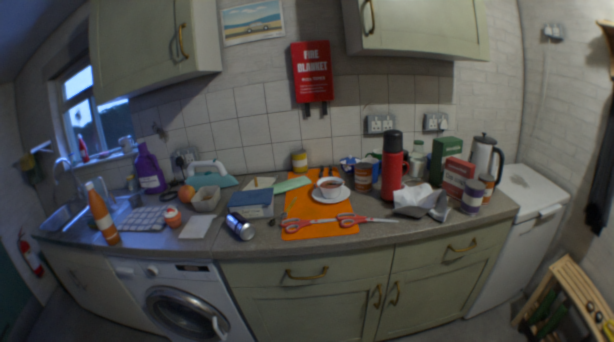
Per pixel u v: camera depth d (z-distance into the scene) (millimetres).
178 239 746
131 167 1196
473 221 676
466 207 692
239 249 689
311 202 903
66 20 695
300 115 1118
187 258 745
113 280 829
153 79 733
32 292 865
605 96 329
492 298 980
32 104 893
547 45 670
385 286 811
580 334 347
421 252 745
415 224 706
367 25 688
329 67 986
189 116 1094
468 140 1183
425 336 1071
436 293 879
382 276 784
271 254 694
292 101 1088
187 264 755
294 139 1167
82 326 1003
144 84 737
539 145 976
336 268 755
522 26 819
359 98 1088
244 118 1114
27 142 1023
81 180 1216
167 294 794
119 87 727
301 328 935
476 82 1037
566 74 597
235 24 915
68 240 710
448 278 839
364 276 779
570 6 325
